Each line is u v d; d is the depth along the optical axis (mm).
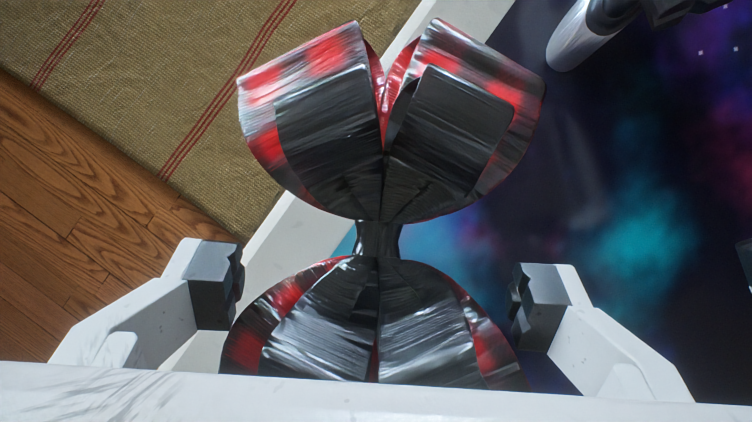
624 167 192
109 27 951
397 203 133
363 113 122
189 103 945
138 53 948
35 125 962
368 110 122
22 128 963
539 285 121
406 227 195
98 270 957
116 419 74
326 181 133
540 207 193
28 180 963
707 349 191
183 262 117
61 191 960
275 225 198
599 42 158
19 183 963
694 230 191
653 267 191
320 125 121
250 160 938
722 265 190
